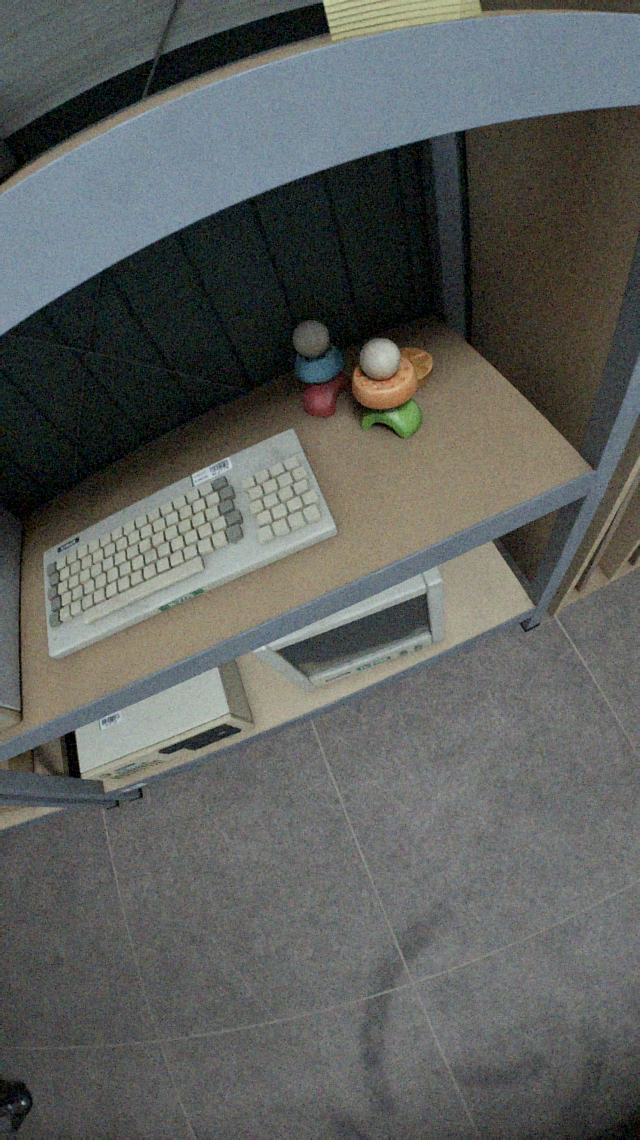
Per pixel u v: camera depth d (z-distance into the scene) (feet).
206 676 2.587
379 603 1.951
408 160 1.451
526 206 1.336
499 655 3.030
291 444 1.744
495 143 1.257
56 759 2.986
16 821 2.830
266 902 2.650
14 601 1.852
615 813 2.390
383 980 2.277
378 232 1.693
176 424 2.185
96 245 0.471
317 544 1.624
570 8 0.641
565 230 1.240
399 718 3.012
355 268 1.812
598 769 2.535
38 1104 2.115
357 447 1.788
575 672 2.841
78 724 1.660
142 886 2.860
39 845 3.169
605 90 0.443
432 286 2.009
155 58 0.881
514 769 2.678
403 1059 2.015
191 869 2.852
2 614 1.739
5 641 1.691
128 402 1.971
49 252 0.452
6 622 1.744
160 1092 2.116
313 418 1.929
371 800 2.812
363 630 2.195
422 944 2.332
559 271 1.390
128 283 1.525
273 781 3.018
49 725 1.575
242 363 2.043
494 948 2.222
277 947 2.499
